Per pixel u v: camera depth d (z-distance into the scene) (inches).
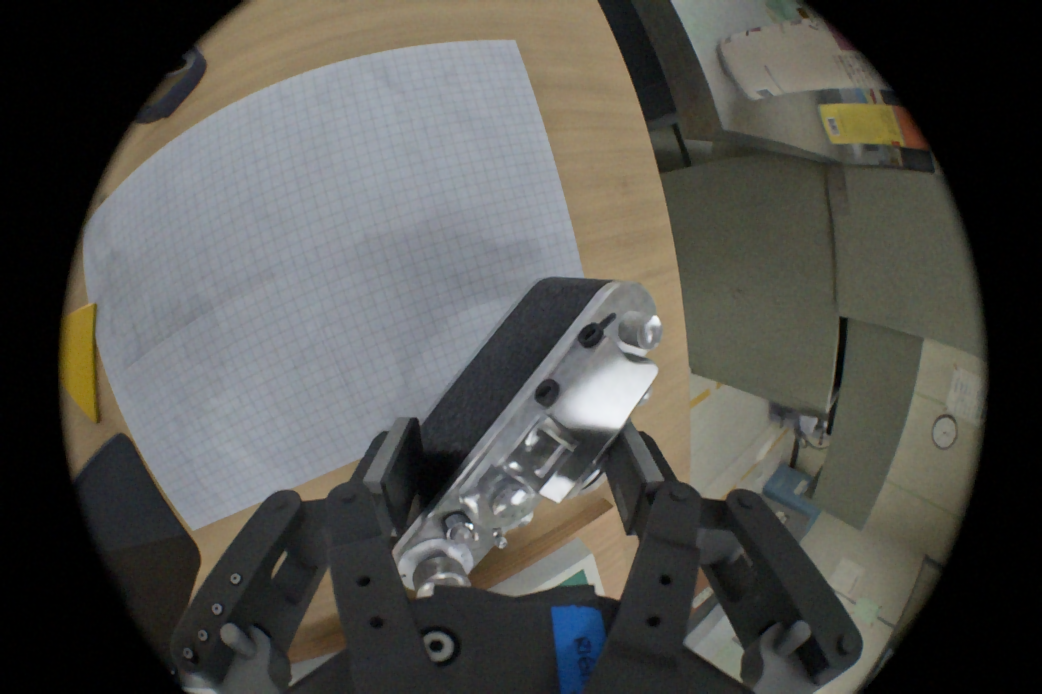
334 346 4.76
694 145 49.38
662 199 6.72
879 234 12.42
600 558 8.22
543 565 7.06
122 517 2.20
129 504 2.53
